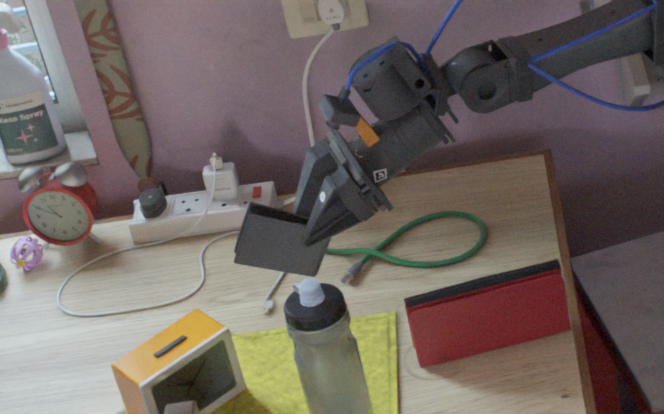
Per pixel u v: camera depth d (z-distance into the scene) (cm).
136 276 228.7
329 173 190.4
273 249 192.3
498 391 194.5
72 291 228.8
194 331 199.0
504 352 200.1
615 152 244.4
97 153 246.2
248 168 247.2
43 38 245.7
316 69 237.5
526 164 232.1
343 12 229.1
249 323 214.9
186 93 240.1
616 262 223.9
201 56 236.7
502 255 216.0
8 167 249.3
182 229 233.5
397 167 187.3
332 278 219.3
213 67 237.6
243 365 207.3
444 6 231.5
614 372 233.9
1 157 252.2
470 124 242.2
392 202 231.0
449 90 191.1
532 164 231.8
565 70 186.8
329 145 188.6
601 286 220.3
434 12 232.0
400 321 209.0
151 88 239.8
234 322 215.7
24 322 225.1
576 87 238.3
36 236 242.2
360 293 215.4
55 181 232.3
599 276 222.1
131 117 238.2
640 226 251.7
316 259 193.7
